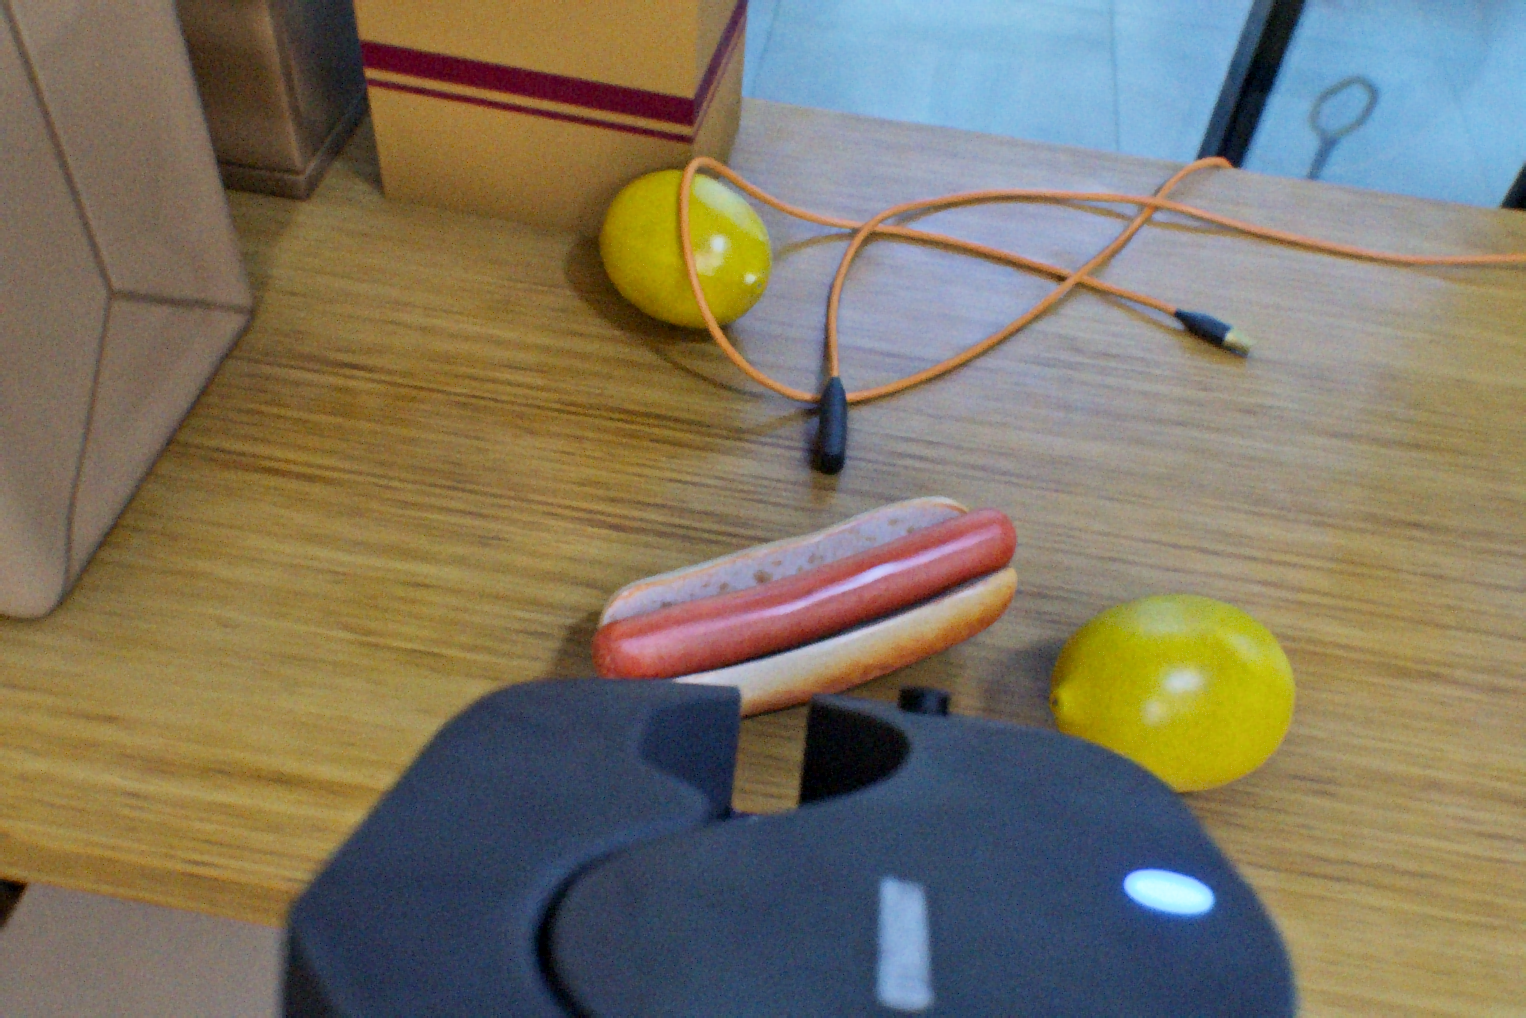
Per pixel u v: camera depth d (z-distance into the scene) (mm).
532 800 98
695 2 449
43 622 391
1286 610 427
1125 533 445
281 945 788
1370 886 364
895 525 401
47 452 376
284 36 488
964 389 486
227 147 519
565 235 530
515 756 108
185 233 428
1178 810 111
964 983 76
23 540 370
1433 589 438
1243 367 505
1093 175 584
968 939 82
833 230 545
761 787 371
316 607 402
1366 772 389
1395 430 488
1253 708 346
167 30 396
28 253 352
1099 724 348
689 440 459
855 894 87
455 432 454
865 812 103
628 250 466
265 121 507
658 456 453
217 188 441
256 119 507
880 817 102
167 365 432
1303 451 477
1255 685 347
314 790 361
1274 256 554
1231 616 358
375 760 369
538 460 448
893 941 80
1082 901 90
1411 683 411
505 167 515
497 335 488
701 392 476
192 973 773
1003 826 103
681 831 95
